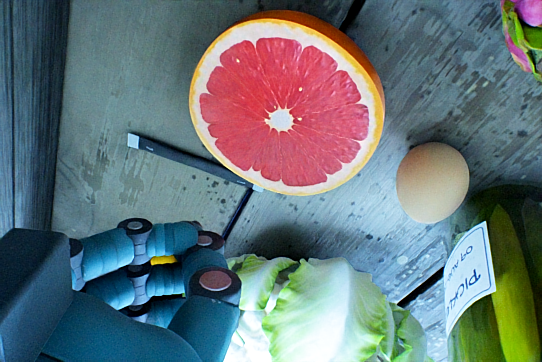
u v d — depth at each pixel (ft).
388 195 1.044
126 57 0.990
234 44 0.747
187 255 0.699
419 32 0.796
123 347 0.372
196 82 0.814
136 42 0.959
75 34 0.986
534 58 0.464
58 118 1.413
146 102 1.055
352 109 0.765
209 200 1.213
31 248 0.325
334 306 0.930
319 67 0.732
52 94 1.299
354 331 0.911
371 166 1.005
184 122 1.064
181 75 0.982
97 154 1.212
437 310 1.256
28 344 0.300
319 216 1.144
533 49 0.464
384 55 0.838
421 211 0.823
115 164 1.219
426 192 0.817
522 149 0.886
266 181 0.924
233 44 0.746
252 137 0.859
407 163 0.868
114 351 0.362
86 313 0.371
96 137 1.172
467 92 0.842
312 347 0.901
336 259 1.066
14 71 1.069
